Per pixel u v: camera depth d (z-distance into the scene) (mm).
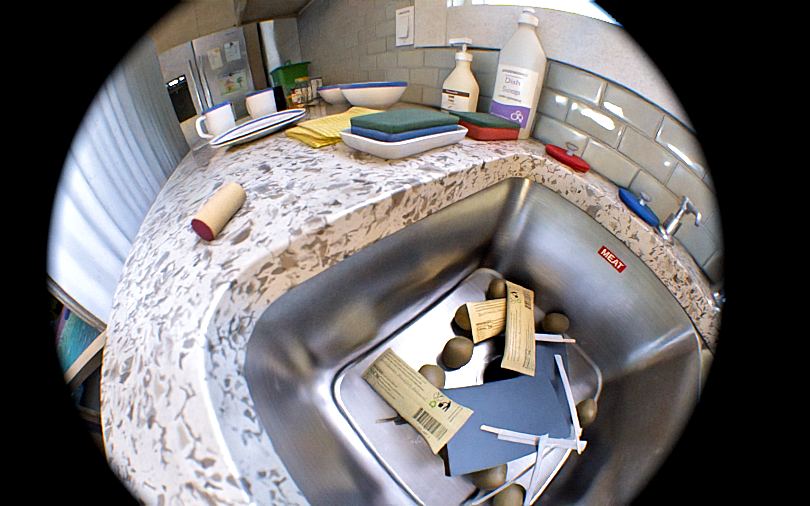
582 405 193
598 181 194
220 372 74
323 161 180
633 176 164
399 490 166
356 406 258
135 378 50
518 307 292
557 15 94
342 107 444
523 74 186
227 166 213
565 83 177
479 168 183
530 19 114
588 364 259
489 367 310
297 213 125
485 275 400
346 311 199
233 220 126
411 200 154
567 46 125
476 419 195
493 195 249
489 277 397
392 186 142
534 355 247
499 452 159
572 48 122
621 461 77
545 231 273
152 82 354
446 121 181
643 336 159
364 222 139
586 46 101
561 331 278
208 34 580
